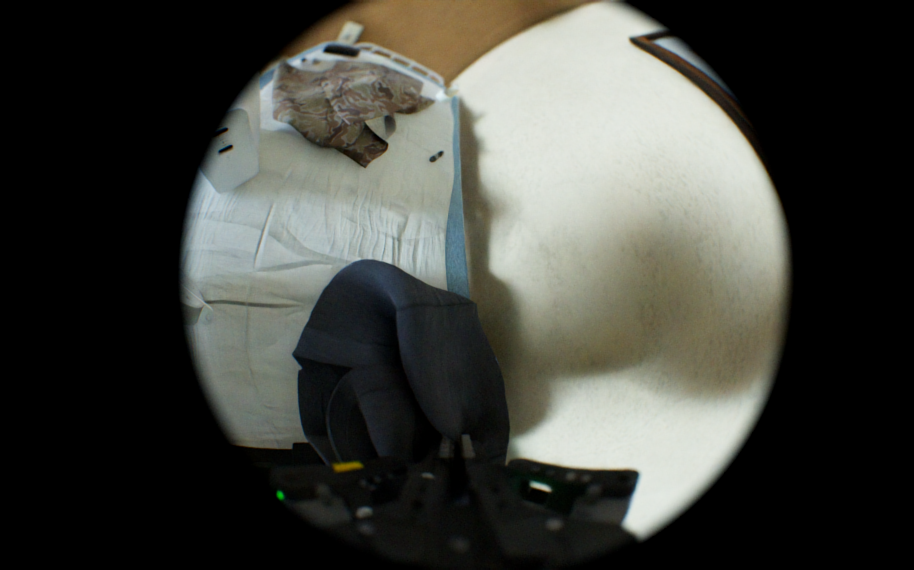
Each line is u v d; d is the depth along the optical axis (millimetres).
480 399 136
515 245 227
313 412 57
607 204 150
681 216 94
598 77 119
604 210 153
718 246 64
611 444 111
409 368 91
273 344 52
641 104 92
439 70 382
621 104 112
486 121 281
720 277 63
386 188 140
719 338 57
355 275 96
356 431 69
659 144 95
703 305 77
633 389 116
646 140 105
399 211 149
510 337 224
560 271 186
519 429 198
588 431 136
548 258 196
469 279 280
